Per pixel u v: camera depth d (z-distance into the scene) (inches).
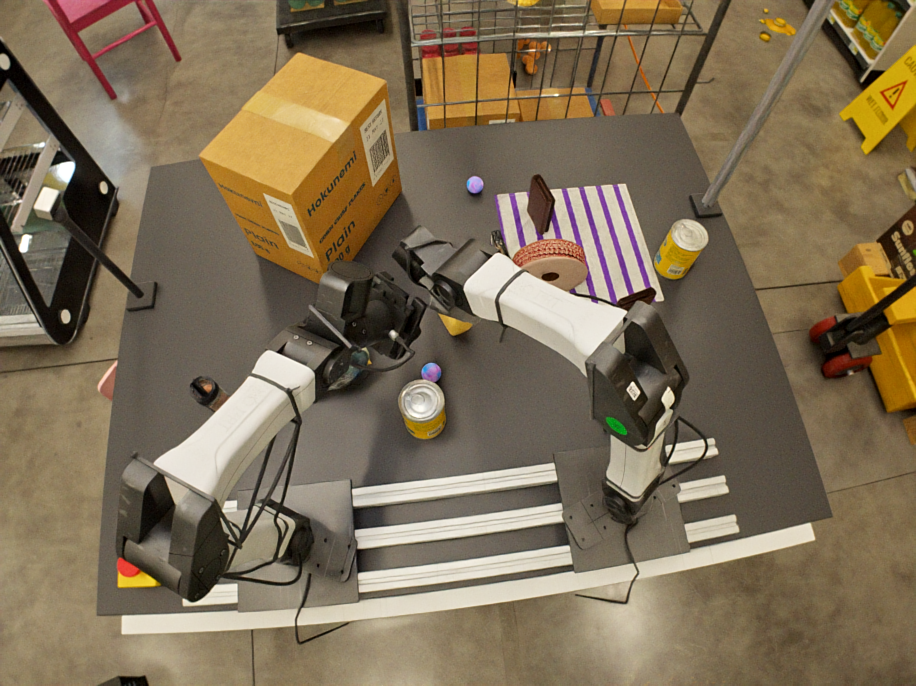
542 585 33.32
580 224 44.79
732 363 39.53
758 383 38.83
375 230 44.61
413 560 33.90
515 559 32.81
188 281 42.68
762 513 34.83
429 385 34.49
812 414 71.55
